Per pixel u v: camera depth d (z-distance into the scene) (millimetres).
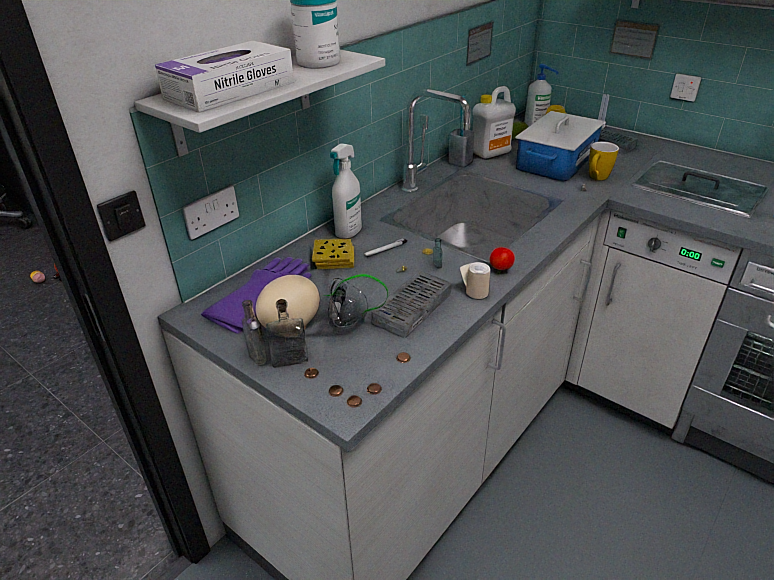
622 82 2280
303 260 1621
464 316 1410
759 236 1683
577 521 1983
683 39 2083
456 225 2118
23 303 3030
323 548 1438
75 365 2645
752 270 1721
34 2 998
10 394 2506
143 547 1932
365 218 1806
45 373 2607
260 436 1359
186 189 1358
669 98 2201
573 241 1823
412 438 1393
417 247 1666
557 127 2007
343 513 1265
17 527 1998
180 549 1891
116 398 1484
